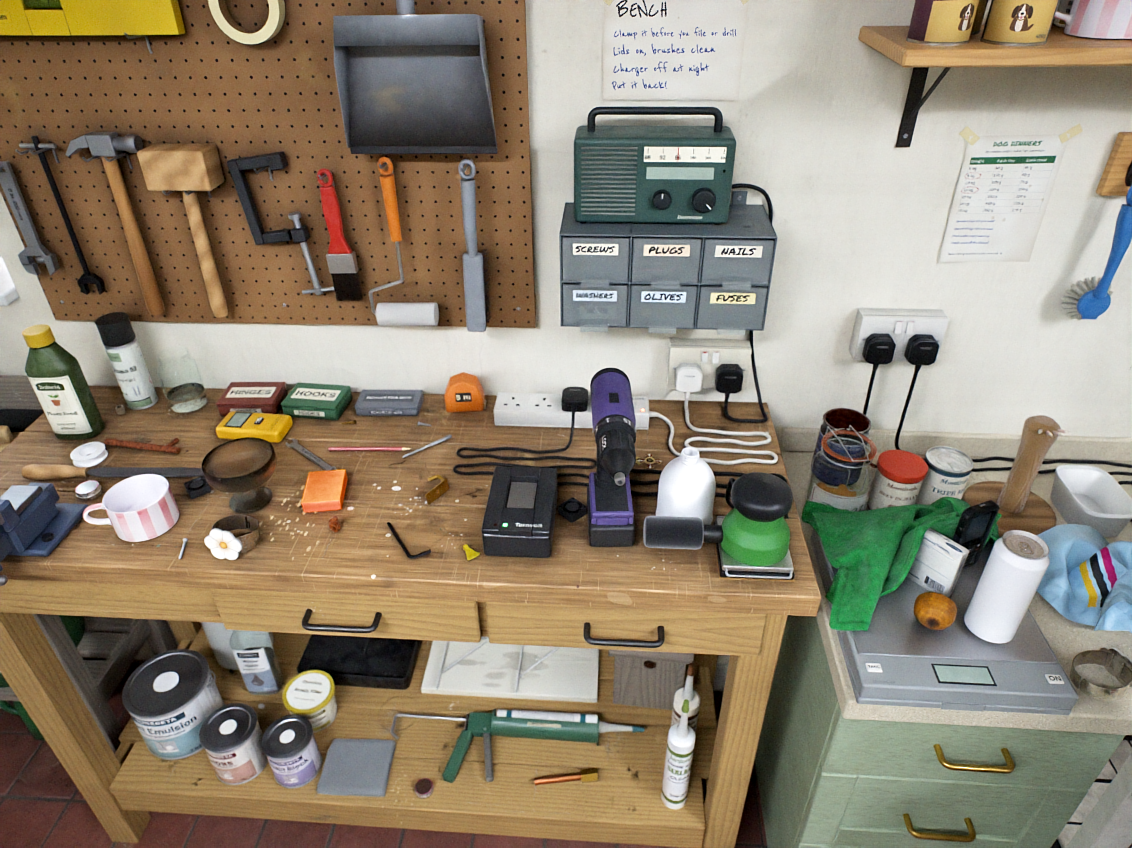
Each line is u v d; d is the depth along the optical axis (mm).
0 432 1529
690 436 1389
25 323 1525
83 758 1507
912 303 1367
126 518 1152
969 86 1162
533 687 1746
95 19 1143
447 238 1334
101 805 1606
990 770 1106
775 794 1510
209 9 1154
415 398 1468
